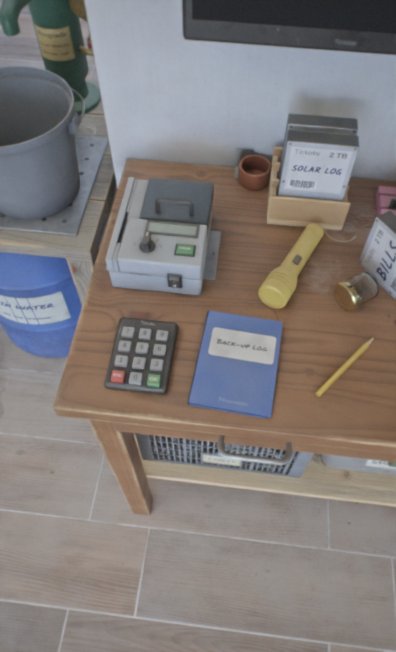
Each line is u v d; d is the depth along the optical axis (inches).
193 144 35.61
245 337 28.54
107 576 48.68
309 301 30.41
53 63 42.49
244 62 30.29
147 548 50.04
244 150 35.41
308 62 29.86
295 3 24.49
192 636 46.14
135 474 39.80
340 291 29.53
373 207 34.65
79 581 48.42
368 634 46.37
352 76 30.26
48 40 40.85
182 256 28.44
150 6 28.23
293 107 32.38
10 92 37.80
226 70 30.83
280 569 49.16
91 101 46.26
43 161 34.46
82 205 39.69
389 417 26.52
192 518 51.58
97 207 39.81
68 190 38.38
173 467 46.40
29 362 60.88
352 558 49.75
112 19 29.05
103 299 30.33
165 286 29.92
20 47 97.02
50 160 34.83
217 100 32.57
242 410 26.22
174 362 28.11
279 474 45.83
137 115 34.16
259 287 30.93
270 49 29.47
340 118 29.77
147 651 45.50
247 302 30.32
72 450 55.19
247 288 30.87
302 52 29.41
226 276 31.35
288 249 32.57
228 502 52.45
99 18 29.09
